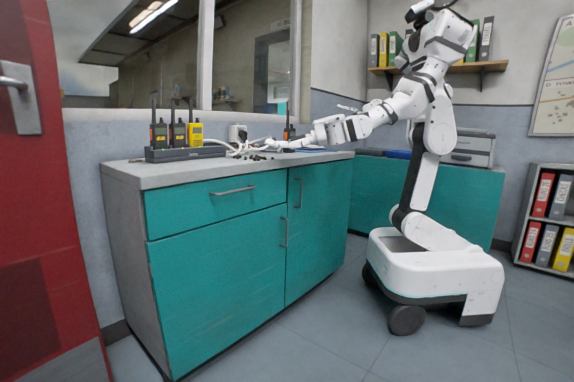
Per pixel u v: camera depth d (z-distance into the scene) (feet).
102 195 3.005
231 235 2.923
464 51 2.733
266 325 4.025
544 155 5.630
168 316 2.410
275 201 3.414
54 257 2.040
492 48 5.946
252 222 3.149
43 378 2.089
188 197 2.432
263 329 3.930
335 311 4.393
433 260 3.599
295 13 5.754
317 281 4.658
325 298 4.776
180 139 3.100
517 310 4.138
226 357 3.321
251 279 3.289
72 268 2.167
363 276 5.088
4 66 1.639
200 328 2.747
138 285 2.577
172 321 2.452
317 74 6.188
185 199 2.410
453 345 3.443
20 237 1.840
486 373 2.984
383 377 2.996
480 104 6.346
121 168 2.441
